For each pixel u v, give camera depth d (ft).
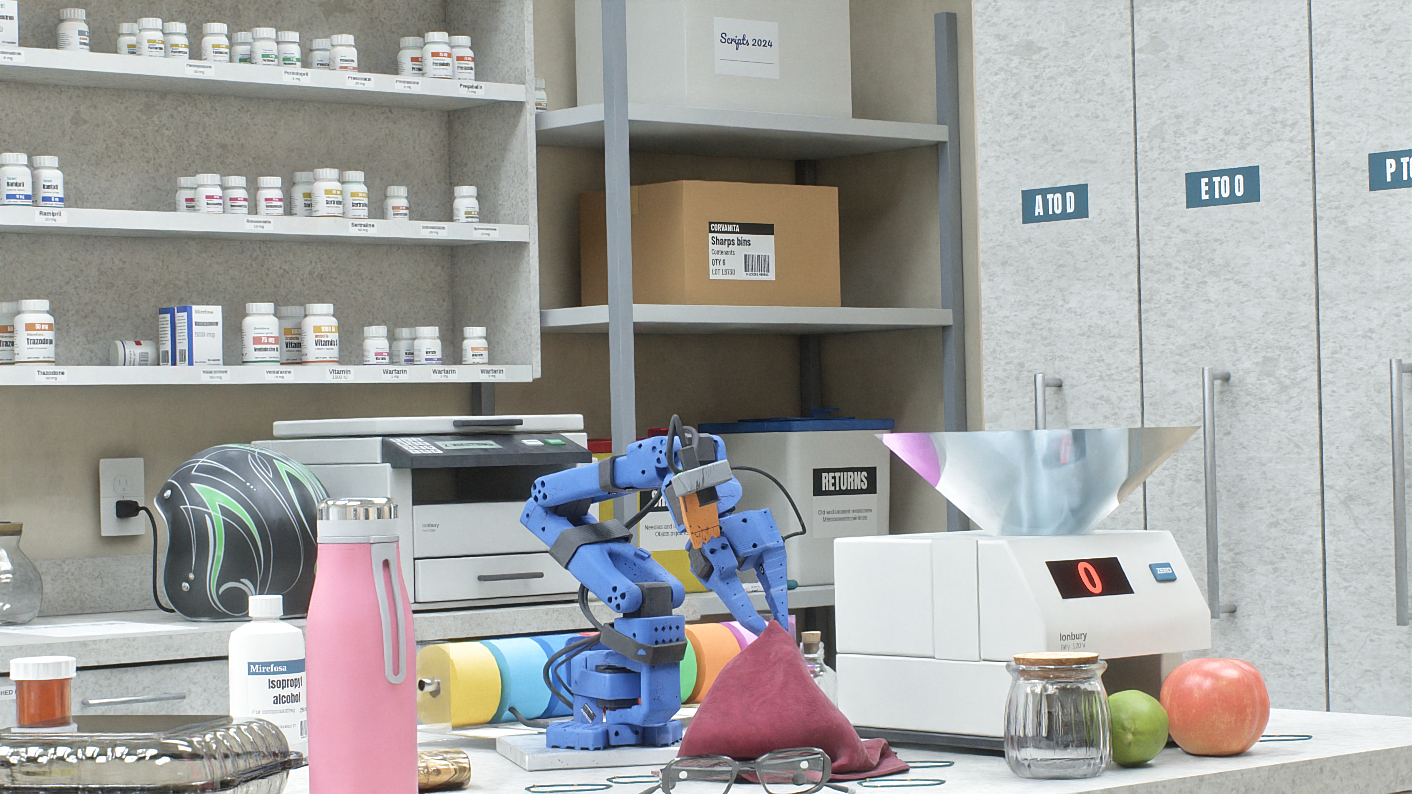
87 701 13.484
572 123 16.858
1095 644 7.713
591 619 7.814
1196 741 7.597
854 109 19.062
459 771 7.264
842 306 19.162
